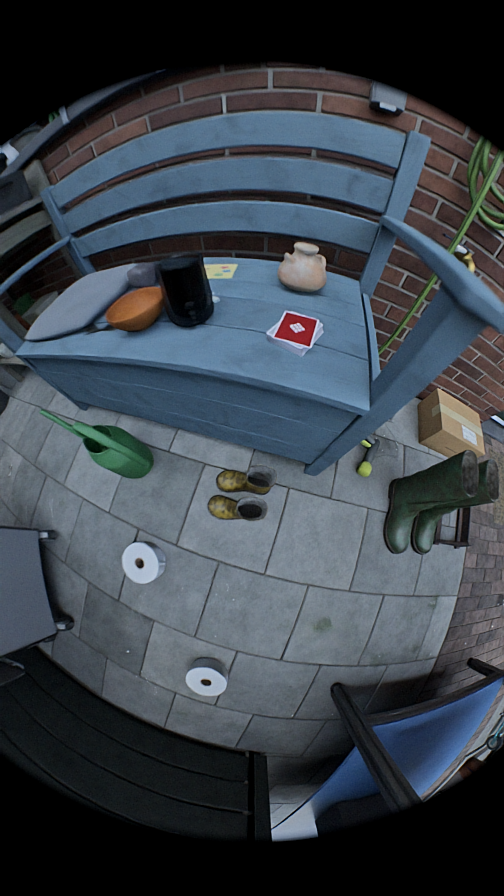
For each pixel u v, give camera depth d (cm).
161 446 71.4
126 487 66.4
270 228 32.9
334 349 29.8
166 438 72.5
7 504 62.0
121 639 46.7
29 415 80.1
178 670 43.6
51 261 46.4
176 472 68.2
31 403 83.2
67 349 32.7
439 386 67.0
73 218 25.7
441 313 11.3
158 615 51.2
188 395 41.6
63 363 40.3
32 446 73.0
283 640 48.5
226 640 48.7
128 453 48.9
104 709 28.5
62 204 19.3
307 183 19.8
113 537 60.0
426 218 18.8
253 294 35.5
